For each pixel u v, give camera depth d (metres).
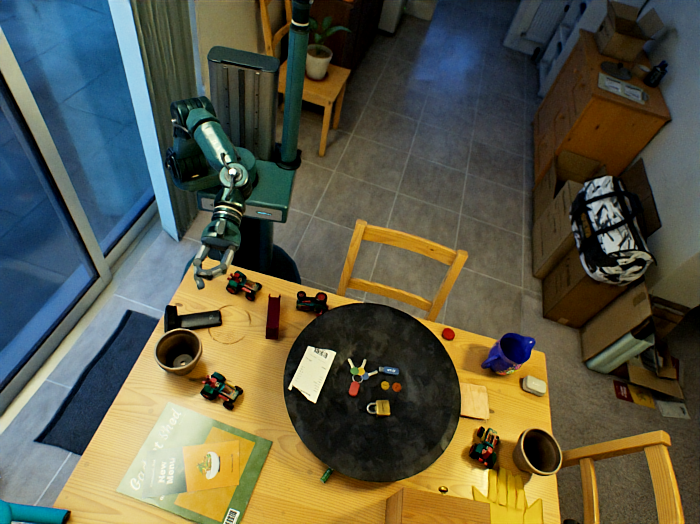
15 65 1.238
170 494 0.972
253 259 1.892
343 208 2.669
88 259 1.871
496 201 2.989
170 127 1.838
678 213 2.199
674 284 2.158
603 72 2.716
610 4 2.806
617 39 2.798
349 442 1.068
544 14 4.271
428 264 2.520
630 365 2.180
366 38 3.557
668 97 2.634
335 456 1.028
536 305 2.483
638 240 1.925
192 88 1.905
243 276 1.328
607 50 2.857
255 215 1.375
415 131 3.319
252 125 1.362
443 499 0.933
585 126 2.682
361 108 3.373
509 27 4.553
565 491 1.869
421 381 1.213
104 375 1.804
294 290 1.371
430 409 1.159
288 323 1.296
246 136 1.395
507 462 1.162
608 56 2.883
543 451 1.149
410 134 3.282
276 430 1.103
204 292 1.307
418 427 1.125
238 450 1.051
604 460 1.989
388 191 2.841
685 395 2.294
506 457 1.170
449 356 1.251
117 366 1.836
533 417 1.256
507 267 2.624
